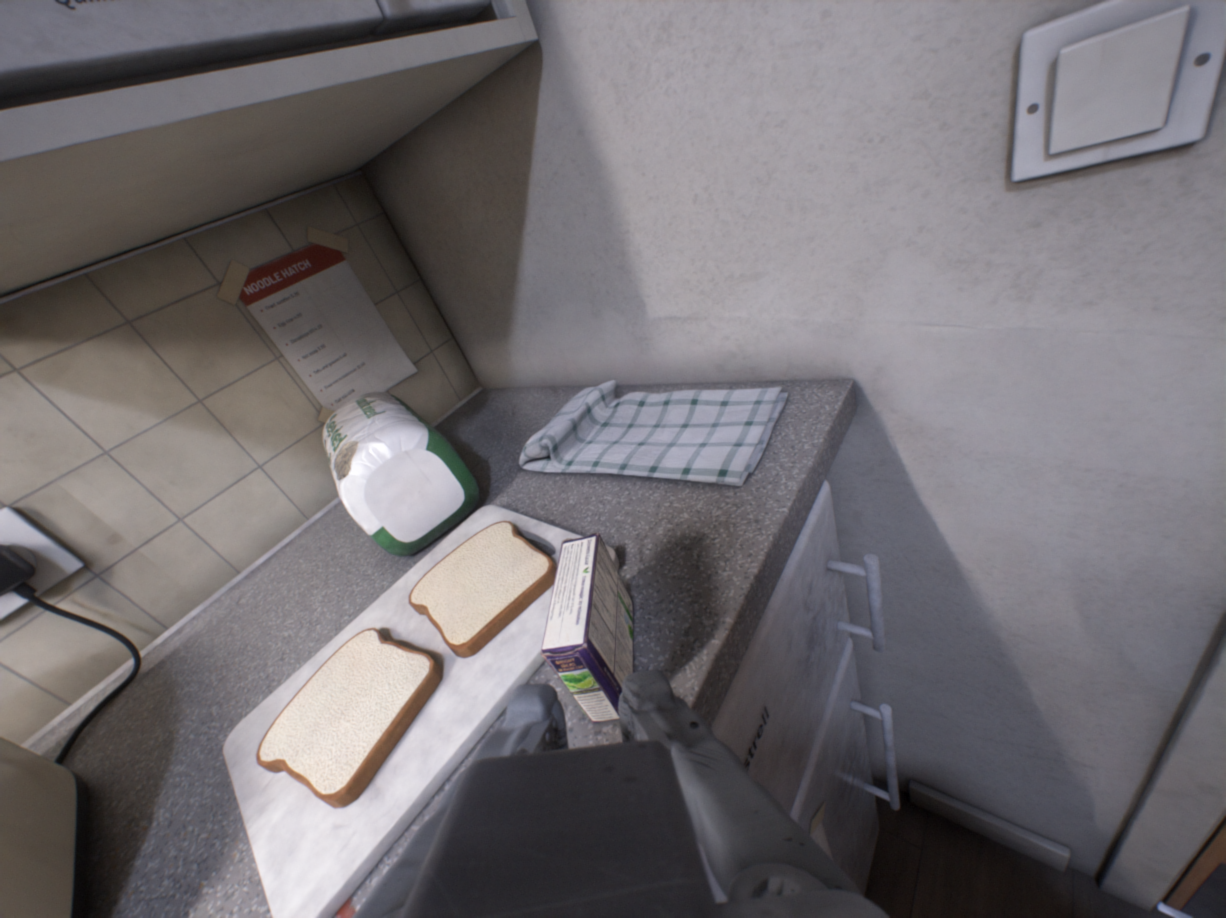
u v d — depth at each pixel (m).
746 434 0.448
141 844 0.345
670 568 0.368
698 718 0.151
